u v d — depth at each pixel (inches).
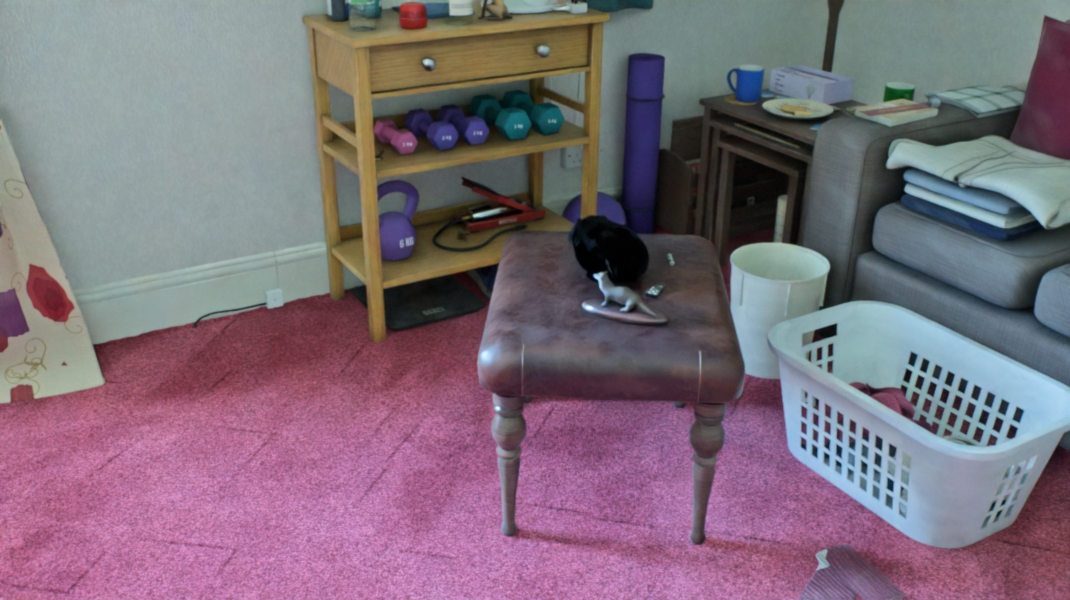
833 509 83.37
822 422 84.71
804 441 88.43
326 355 106.01
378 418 95.18
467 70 102.96
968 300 91.81
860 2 138.87
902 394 90.23
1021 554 78.52
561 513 82.60
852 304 93.29
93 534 79.73
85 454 89.52
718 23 134.36
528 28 103.27
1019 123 101.96
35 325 97.45
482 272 119.63
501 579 75.48
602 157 131.19
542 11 107.65
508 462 76.72
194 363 104.25
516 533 80.27
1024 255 87.42
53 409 96.12
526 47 105.41
